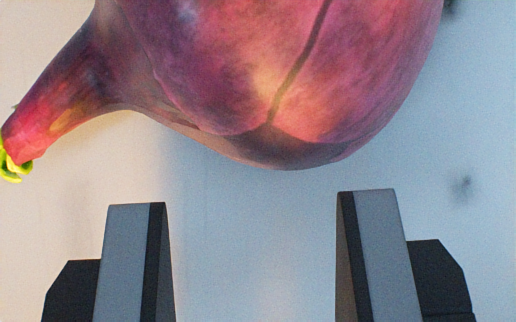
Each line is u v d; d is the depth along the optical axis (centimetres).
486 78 21.4
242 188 23.1
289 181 22.8
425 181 21.8
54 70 19.9
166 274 11.5
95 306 10.1
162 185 23.8
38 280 24.9
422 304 10.6
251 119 17.1
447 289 10.7
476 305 21.5
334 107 17.1
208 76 16.8
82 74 19.5
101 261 10.7
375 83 17.2
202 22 16.3
